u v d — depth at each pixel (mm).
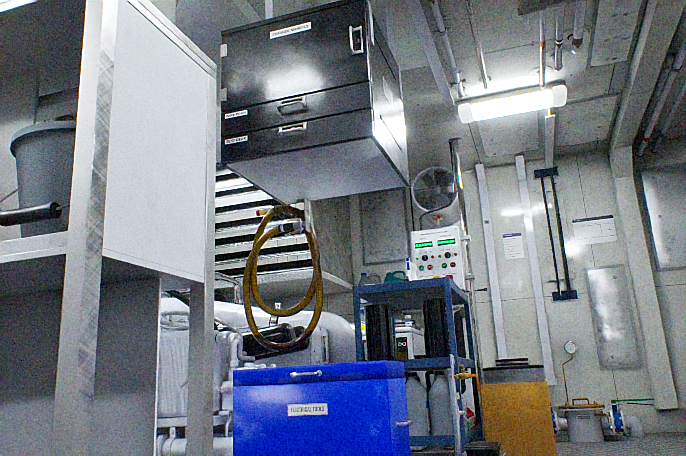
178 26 2904
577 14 2772
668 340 4316
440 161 4870
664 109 4118
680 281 4385
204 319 960
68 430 666
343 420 1905
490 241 4828
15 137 872
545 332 4493
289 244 4797
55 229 832
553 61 3324
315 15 2147
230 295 5070
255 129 2109
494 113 3827
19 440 919
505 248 4850
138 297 913
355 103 2004
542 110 4035
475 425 3257
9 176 1000
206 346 953
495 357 4672
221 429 2471
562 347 4533
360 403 1901
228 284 4585
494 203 4974
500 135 4334
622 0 2834
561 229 4695
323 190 2470
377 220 5243
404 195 5238
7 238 967
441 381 2698
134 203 828
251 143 2100
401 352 3383
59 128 844
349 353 3419
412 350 3986
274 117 2096
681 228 4442
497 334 4602
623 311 4431
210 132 1060
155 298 903
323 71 2077
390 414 1874
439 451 3774
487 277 4843
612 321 4439
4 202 989
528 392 2919
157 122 909
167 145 927
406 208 5210
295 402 1971
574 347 4446
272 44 2177
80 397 682
